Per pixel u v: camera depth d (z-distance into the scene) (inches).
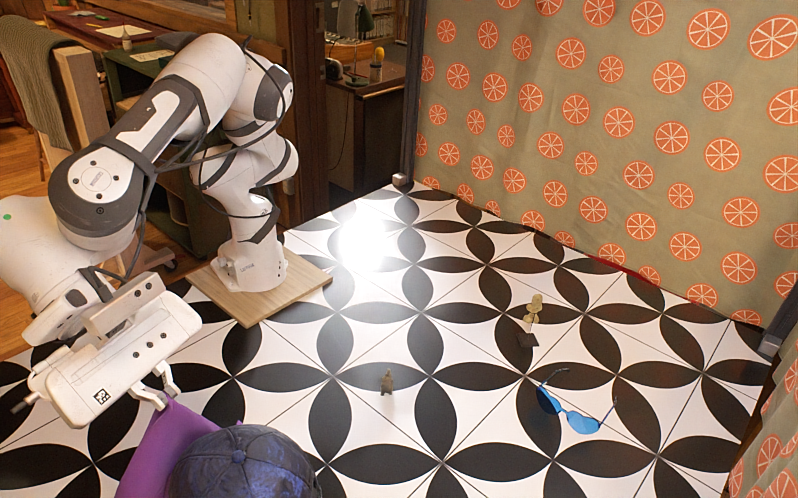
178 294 54.48
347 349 49.07
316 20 102.06
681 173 53.88
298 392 44.60
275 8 97.98
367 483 38.00
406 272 59.64
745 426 43.64
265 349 48.58
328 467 38.91
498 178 69.56
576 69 57.19
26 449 38.59
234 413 42.49
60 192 22.80
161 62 95.97
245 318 51.15
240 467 24.64
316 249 62.61
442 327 52.24
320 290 56.16
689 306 56.99
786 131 46.17
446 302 55.53
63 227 24.73
